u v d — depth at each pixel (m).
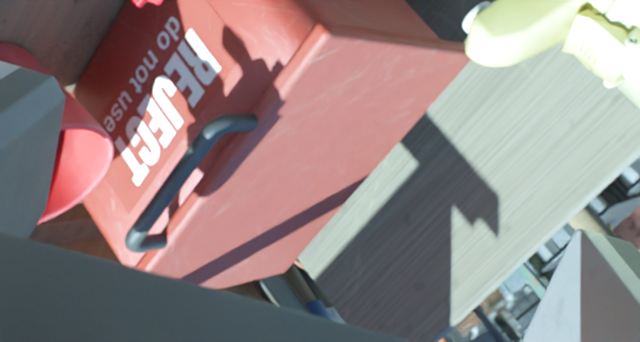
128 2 0.627
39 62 0.630
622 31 0.320
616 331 0.094
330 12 0.560
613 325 0.095
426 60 0.628
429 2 0.785
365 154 0.699
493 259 0.760
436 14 0.781
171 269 0.634
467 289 0.776
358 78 0.580
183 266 0.644
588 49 0.335
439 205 0.789
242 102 0.568
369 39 0.549
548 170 0.726
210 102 0.585
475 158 0.765
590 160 0.705
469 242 0.773
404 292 0.816
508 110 0.744
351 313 0.853
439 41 0.637
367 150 0.695
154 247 0.590
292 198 0.674
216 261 0.678
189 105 0.596
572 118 0.712
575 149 0.711
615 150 0.692
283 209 0.681
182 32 0.596
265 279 0.901
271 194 0.642
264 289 0.893
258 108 0.544
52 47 0.626
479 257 0.768
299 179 0.653
